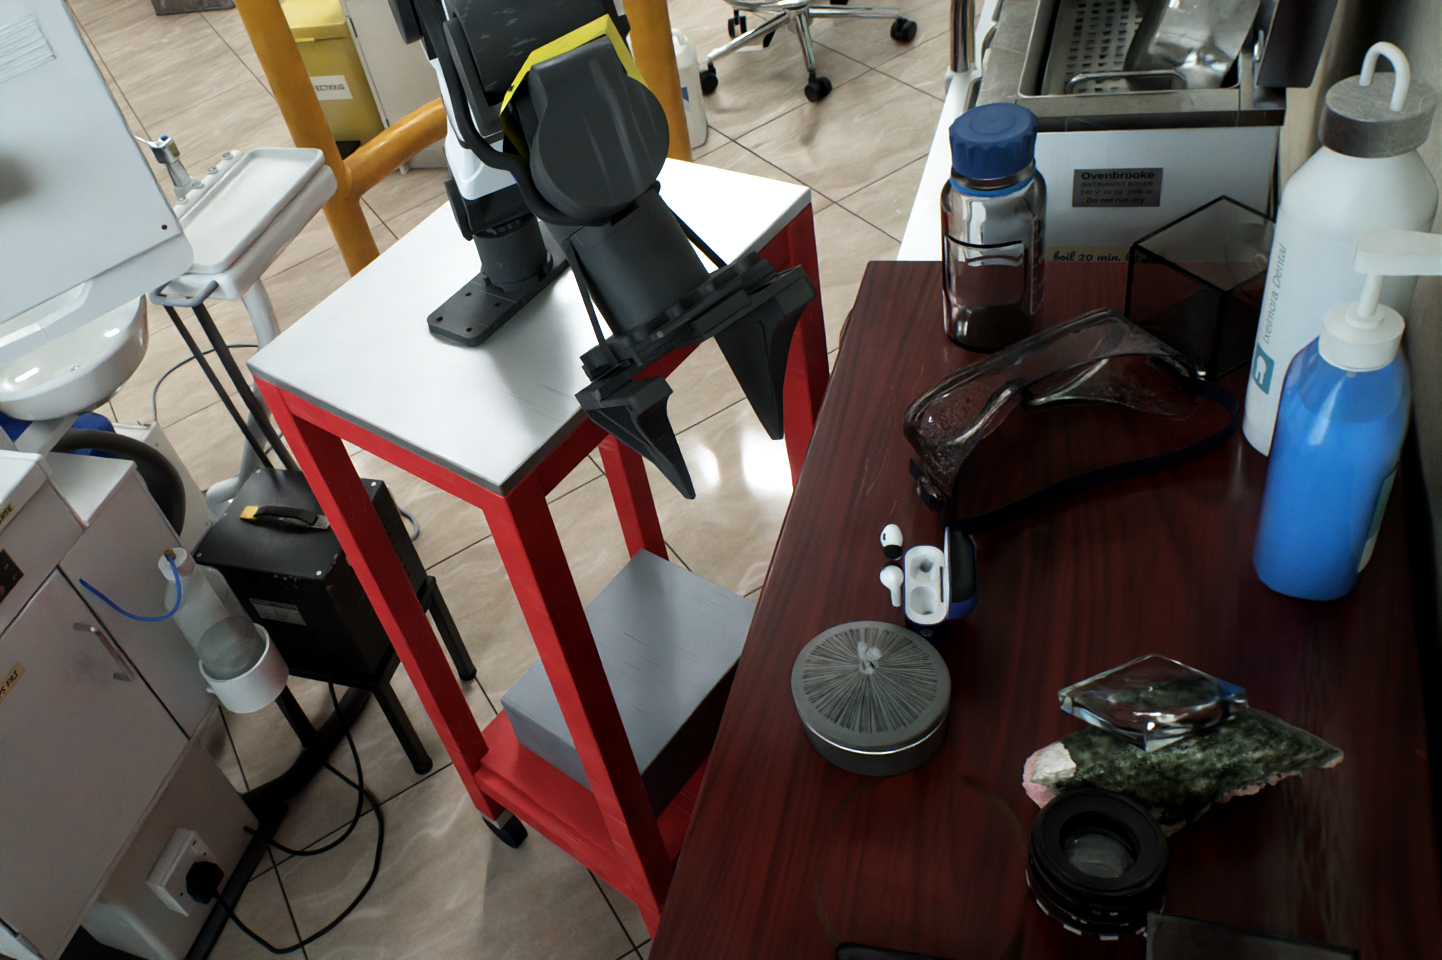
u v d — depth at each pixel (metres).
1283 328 0.713
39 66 1.205
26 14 1.176
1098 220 1.129
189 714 1.681
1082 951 0.601
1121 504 0.782
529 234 1.119
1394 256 0.577
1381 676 0.657
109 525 1.516
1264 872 0.604
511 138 0.581
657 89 2.420
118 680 1.553
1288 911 0.588
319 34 3.222
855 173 2.775
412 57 3.074
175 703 1.653
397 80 3.142
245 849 1.890
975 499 0.816
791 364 1.272
